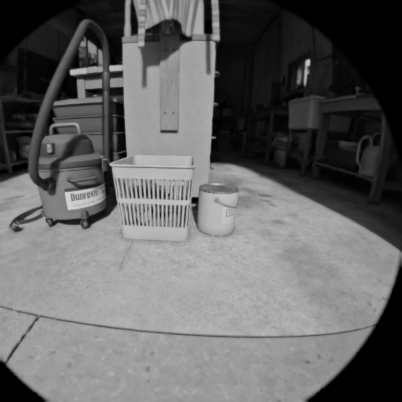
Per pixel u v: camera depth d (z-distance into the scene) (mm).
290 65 3635
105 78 864
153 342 397
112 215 1037
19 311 448
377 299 466
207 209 814
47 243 757
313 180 1987
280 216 1052
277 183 1796
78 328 418
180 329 429
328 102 1691
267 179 1952
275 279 583
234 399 291
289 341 390
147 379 326
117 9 3878
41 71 3035
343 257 679
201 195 824
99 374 328
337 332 398
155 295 524
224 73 6117
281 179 1972
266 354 367
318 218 1030
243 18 4305
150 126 989
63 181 757
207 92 915
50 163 714
